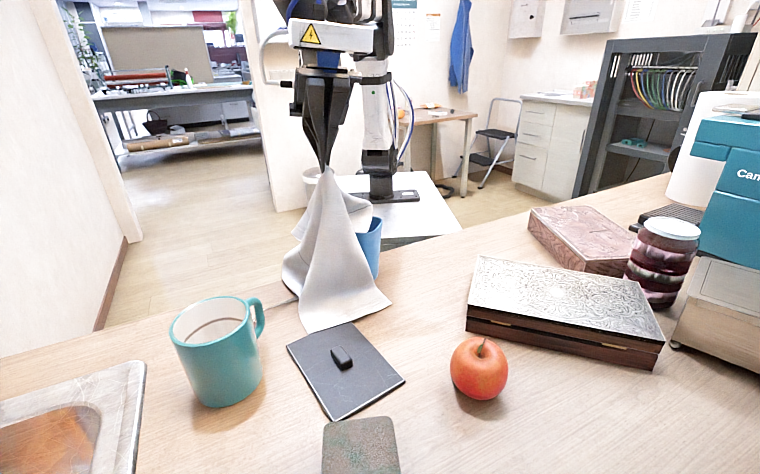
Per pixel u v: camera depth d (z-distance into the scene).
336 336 0.467
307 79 0.417
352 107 3.077
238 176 4.173
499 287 0.478
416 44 3.104
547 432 0.347
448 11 3.113
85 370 0.440
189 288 2.167
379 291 0.555
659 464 0.317
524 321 0.436
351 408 0.372
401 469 0.321
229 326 0.426
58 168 1.844
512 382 0.400
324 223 0.486
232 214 3.166
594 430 0.347
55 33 2.114
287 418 0.371
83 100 2.288
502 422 0.358
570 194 2.875
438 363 0.428
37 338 1.295
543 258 0.630
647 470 0.313
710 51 1.720
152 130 6.670
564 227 0.628
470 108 3.616
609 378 0.400
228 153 5.199
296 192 3.160
